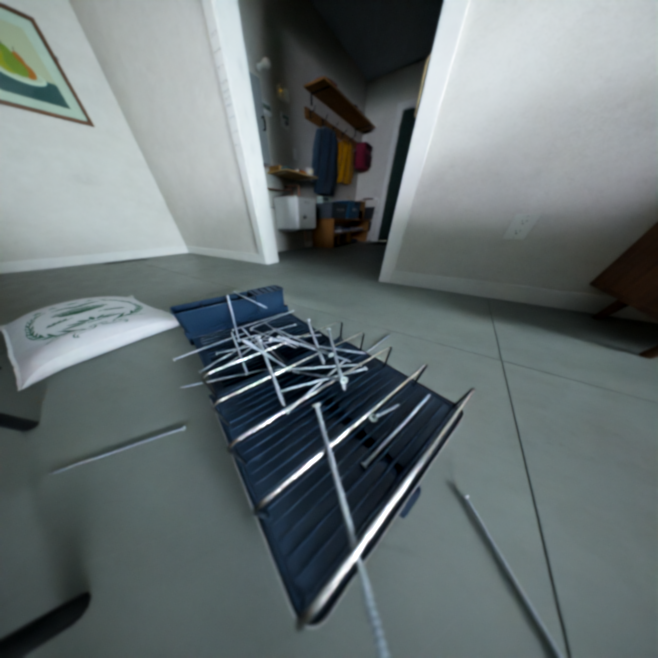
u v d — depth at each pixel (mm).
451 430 273
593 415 364
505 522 236
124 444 321
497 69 573
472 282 914
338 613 182
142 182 1794
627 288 566
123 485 271
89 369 485
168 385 436
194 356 530
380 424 281
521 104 585
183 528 233
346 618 179
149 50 1123
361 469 237
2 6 1076
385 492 217
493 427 344
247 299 532
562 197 643
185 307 511
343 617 180
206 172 1434
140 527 234
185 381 447
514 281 837
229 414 295
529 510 245
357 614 181
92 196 1595
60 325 553
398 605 185
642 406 381
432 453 243
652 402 389
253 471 228
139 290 1045
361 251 2334
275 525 188
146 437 331
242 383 351
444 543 221
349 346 455
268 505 201
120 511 247
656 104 485
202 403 393
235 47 942
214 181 1443
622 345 565
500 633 173
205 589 194
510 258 801
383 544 220
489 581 197
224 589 194
